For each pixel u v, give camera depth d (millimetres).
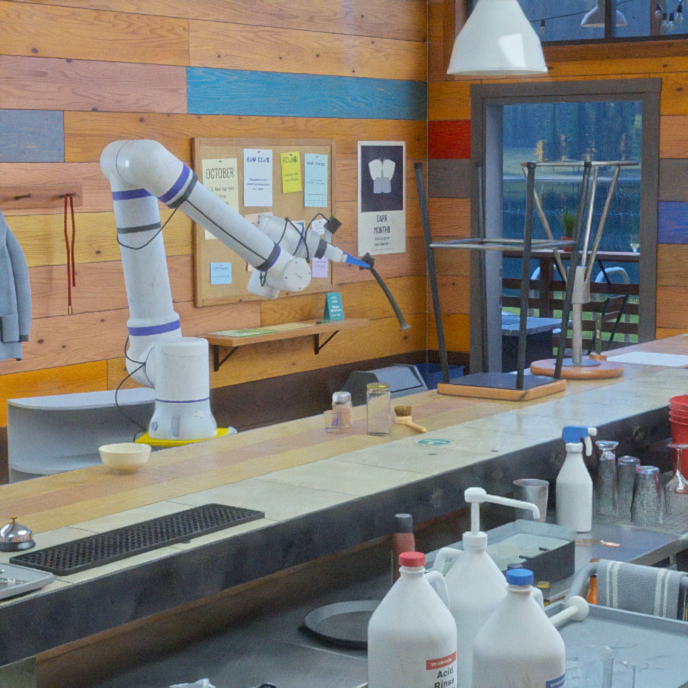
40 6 6512
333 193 8186
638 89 8076
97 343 6909
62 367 6751
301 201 7986
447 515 4334
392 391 8597
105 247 6908
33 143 6531
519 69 4184
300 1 7895
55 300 6692
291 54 7866
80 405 6013
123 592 2959
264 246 4647
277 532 3326
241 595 3604
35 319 6606
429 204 8934
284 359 7985
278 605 3523
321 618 3402
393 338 8762
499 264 8866
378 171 8533
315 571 3809
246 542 3245
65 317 6744
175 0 7163
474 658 2539
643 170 8110
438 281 8950
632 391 5168
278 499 3564
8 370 6505
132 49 6961
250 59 7614
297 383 8085
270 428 4493
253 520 3353
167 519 3355
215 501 3547
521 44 4198
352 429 4470
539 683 2486
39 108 6544
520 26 4219
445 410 4795
